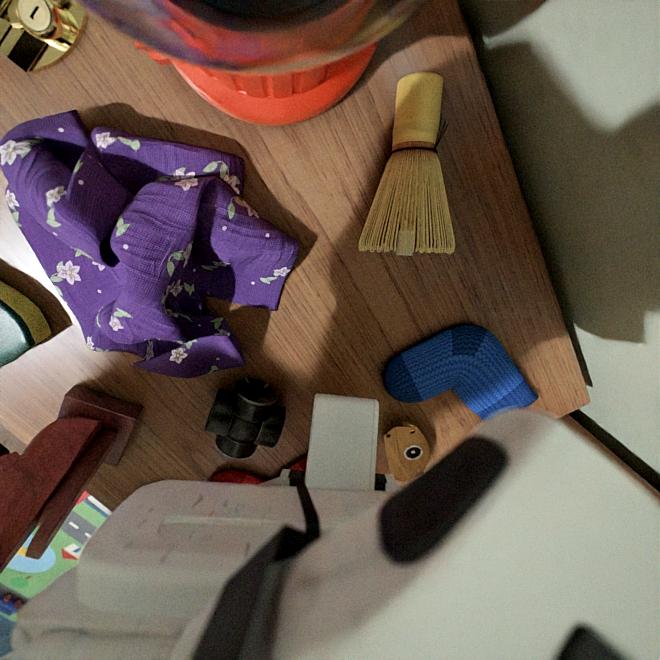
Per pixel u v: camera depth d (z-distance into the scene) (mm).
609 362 321
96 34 218
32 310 276
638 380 296
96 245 208
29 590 1694
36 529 1540
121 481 360
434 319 309
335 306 299
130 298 211
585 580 58
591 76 189
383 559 66
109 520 146
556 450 64
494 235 283
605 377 342
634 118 180
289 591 69
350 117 244
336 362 320
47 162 202
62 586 126
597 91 190
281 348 311
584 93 198
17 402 317
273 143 248
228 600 74
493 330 317
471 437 80
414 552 61
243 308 294
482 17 238
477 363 316
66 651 101
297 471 227
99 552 125
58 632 105
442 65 235
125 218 211
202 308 292
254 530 145
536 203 294
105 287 279
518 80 239
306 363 319
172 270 219
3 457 251
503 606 56
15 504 232
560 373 340
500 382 325
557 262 312
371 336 312
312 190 261
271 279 280
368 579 63
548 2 189
